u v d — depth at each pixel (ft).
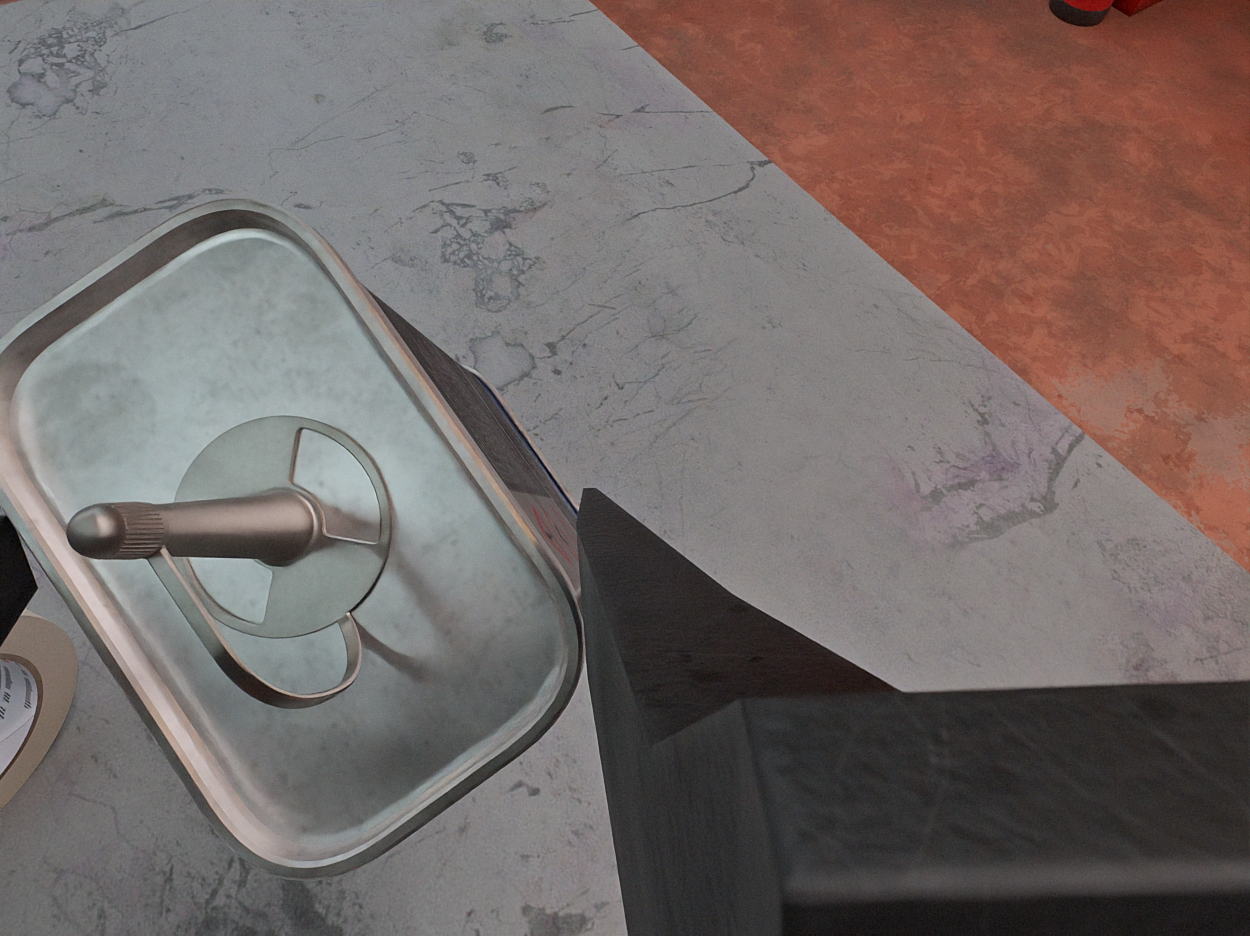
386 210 1.784
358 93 1.979
